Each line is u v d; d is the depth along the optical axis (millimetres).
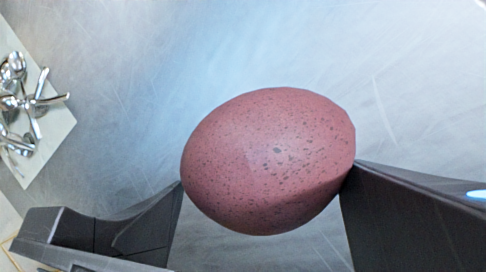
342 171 67
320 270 195
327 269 191
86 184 327
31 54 290
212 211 95
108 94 247
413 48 124
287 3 145
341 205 76
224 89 183
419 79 127
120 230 70
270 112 68
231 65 174
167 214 103
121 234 68
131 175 273
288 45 152
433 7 116
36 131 305
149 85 217
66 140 315
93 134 282
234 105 77
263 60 162
